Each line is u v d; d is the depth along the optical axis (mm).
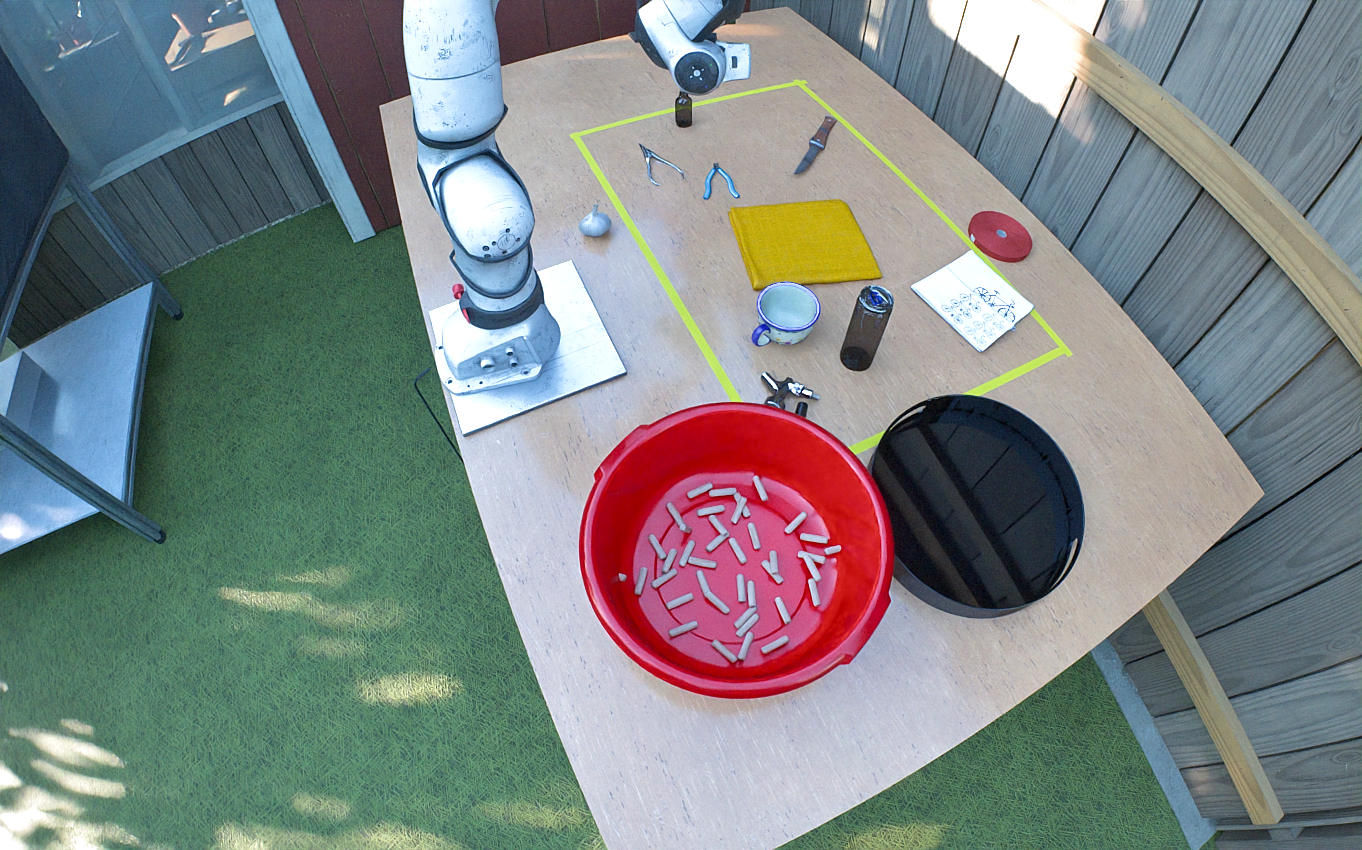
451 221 746
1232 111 829
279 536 1797
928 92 1606
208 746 1441
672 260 1205
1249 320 953
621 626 720
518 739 1522
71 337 1937
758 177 1338
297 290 2338
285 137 2272
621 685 813
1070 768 1440
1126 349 1107
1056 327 1131
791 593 875
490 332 978
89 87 3009
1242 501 932
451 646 1646
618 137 1418
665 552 907
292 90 1813
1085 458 984
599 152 1388
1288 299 855
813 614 861
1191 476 961
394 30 1834
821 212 1258
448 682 1593
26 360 1761
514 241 761
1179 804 1334
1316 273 759
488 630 1672
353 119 2031
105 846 1224
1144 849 1292
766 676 712
